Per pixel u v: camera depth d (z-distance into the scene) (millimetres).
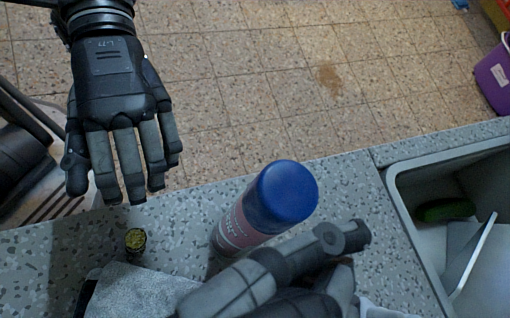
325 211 538
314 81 1785
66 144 304
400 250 550
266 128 1591
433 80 2039
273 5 1898
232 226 369
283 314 132
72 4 321
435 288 538
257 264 149
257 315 130
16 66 1370
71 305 401
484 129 710
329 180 562
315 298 142
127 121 299
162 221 463
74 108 309
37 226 421
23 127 937
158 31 1620
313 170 560
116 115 297
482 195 847
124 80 310
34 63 1395
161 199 473
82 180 289
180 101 1516
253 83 1665
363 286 510
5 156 903
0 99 886
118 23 328
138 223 454
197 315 127
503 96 1989
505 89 1970
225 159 1473
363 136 1736
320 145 1641
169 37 1625
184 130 1469
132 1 359
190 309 130
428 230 819
